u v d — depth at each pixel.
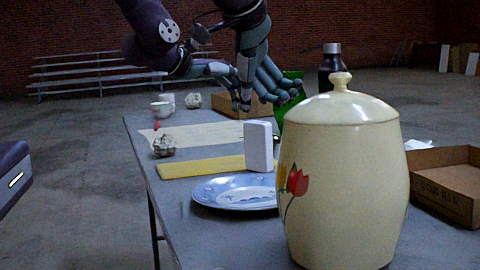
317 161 0.564
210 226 0.796
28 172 0.751
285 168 0.602
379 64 14.909
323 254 0.586
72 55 12.205
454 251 0.633
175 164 1.207
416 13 14.960
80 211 3.200
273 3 13.770
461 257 0.614
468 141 4.480
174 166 1.187
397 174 0.569
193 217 0.842
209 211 0.867
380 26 14.712
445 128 5.154
